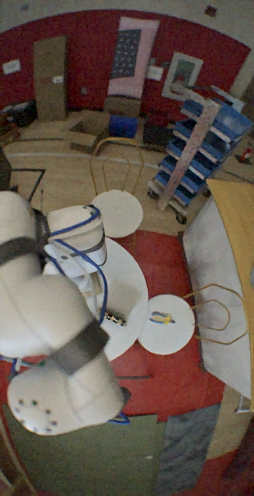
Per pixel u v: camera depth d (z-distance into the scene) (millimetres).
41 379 105
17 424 664
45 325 112
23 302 115
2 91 1432
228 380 762
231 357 773
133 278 721
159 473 588
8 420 652
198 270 1216
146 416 949
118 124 1851
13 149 1758
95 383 105
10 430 591
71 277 434
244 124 971
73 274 425
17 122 1811
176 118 2271
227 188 918
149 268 1494
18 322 107
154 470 624
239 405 1074
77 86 1738
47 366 137
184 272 1534
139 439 826
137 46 1041
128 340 625
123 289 698
